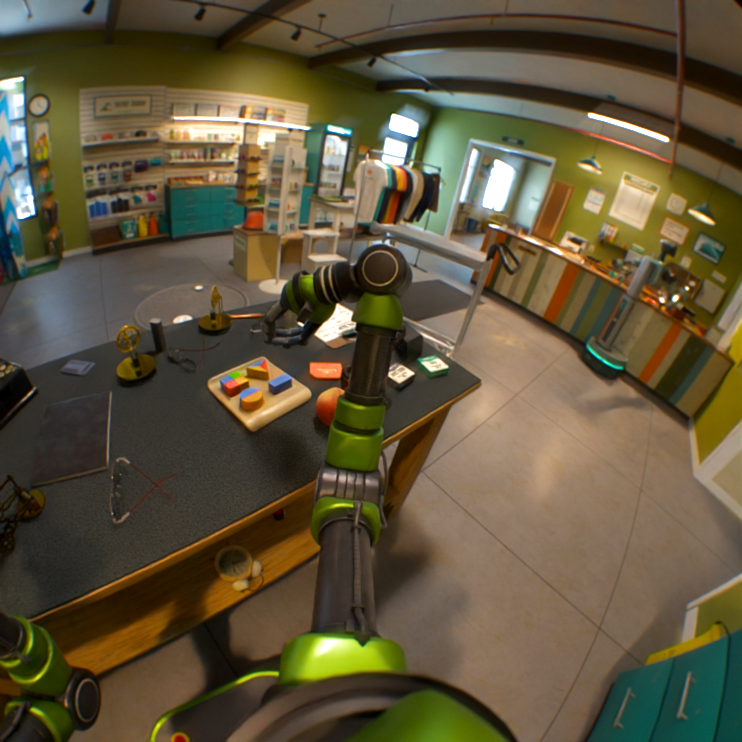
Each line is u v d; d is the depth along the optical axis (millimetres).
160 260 3349
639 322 2898
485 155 7776
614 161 3704
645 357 2951
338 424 478
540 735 667
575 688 802
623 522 1506
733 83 769
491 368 2600
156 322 705
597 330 3332
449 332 2980
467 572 1216
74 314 2168
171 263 3302
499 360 2743
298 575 1105
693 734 280
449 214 6576
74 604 293
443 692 106
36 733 129
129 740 482
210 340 837
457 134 5594
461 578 1191
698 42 713
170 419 596
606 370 2934
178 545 410
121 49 2023
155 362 691
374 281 411
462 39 2117
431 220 6982
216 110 3277
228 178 4113
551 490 1647
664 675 549
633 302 2560
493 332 3208
